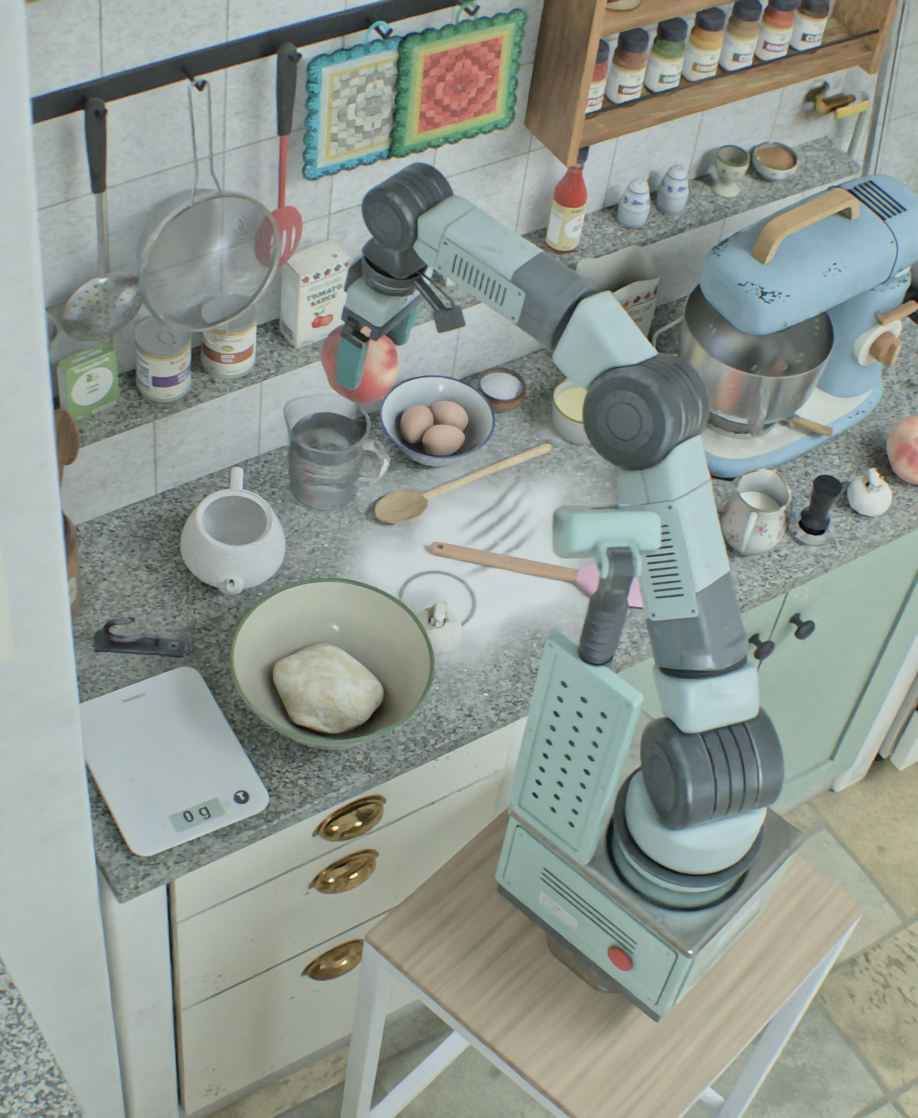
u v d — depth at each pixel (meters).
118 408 2.242
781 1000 2.133
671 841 1.875
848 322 2.488
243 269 2.187
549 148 2.322
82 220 2.058
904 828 3.244
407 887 2.490
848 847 3.208
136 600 2.260
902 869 3.189
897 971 3.057
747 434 2.486
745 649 1.825
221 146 2.096
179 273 2.182
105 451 2.254
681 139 2.562
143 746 2.106
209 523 2.326
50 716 1.727
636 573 1.643
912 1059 2.954
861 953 3.076
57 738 1.760
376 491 2.413
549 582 2.346
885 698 3.022
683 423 1.763
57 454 2.091
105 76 1.924
